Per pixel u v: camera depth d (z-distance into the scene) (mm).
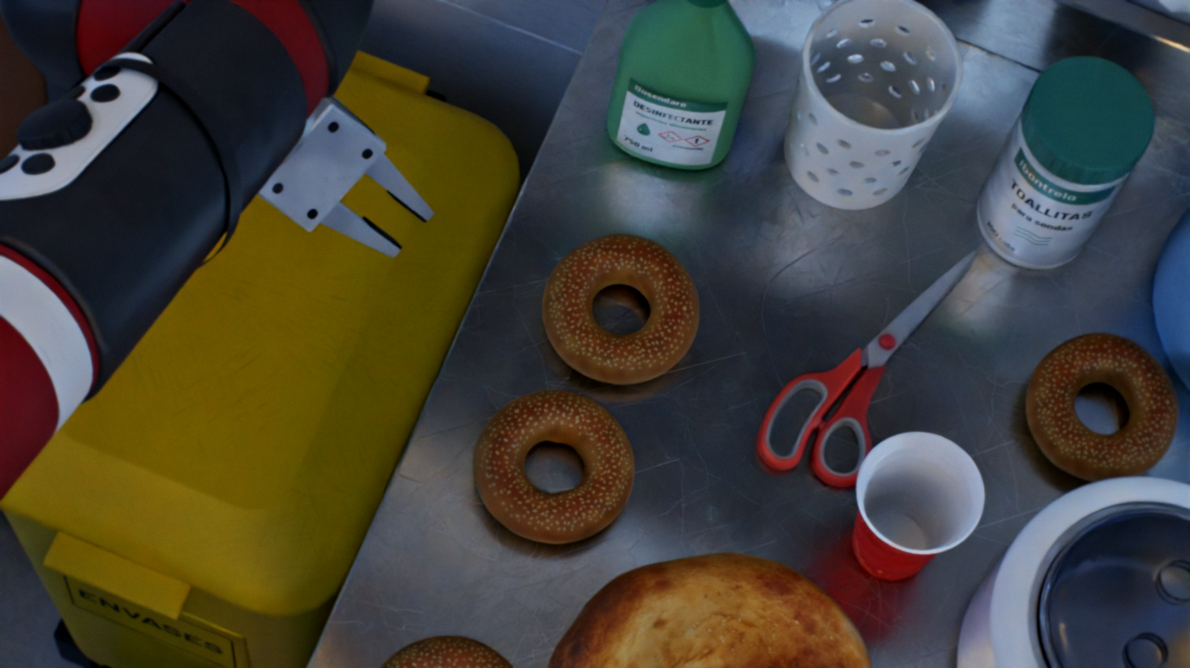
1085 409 1861
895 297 1880
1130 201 1922
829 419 1834
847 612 1794
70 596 2299
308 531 2056
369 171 1543
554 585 1785
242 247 2131
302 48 1226
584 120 1909
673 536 1804
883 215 1902
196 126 1158
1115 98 1763
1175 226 1888
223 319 2108
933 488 1774
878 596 1800
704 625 1752
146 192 1127
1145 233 1914
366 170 1513
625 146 1888
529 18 2216
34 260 1084
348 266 2132
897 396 1853
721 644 1753
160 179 1135
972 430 1849
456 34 2287
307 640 2217
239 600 2049
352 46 1268
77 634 2485
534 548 1793
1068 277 1896
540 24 2218
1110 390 1868
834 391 1839
